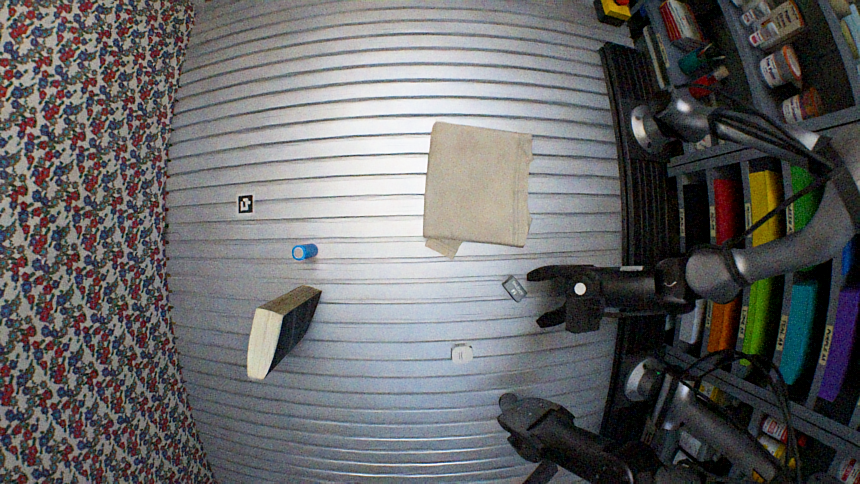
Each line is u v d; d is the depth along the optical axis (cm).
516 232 51.4
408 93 52.7
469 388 52.7
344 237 52.7
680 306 29.1
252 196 52.6
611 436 48.6
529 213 52.5
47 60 18.2
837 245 9.0
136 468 30.7
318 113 52.7
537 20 52.7
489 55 52.7
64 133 25.0
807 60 35.5
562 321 41.5
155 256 49.4
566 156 53.2
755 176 52.8
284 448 52.7
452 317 52.7
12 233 16.7
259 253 52.7
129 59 36.1
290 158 52.7
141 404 38.1
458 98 53.9
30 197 19.8
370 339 53.9
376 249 52.7
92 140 31.3
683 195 87.3
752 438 16.8
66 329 25.1
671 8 73.8
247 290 52.7
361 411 52.7
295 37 52.7
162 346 48.2
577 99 52.7
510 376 52.7
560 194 53.9
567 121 53.4
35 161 20.1
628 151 48.0
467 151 51.6
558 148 52.7
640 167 48.6
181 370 52.7
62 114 23.9
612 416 49.0
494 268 52.7
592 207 52.7
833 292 25.2
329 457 52.7
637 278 34.6
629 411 48.6
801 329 34.2
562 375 52.7
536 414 39.1
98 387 28.9
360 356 52.7
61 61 21.0
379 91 52.7
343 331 52.7
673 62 81.4
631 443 25.2
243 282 52.7
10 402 11.3
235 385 52.7
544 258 52.7
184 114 52.7
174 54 48.9
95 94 30.0
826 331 25.6
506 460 52.7
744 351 54.3
